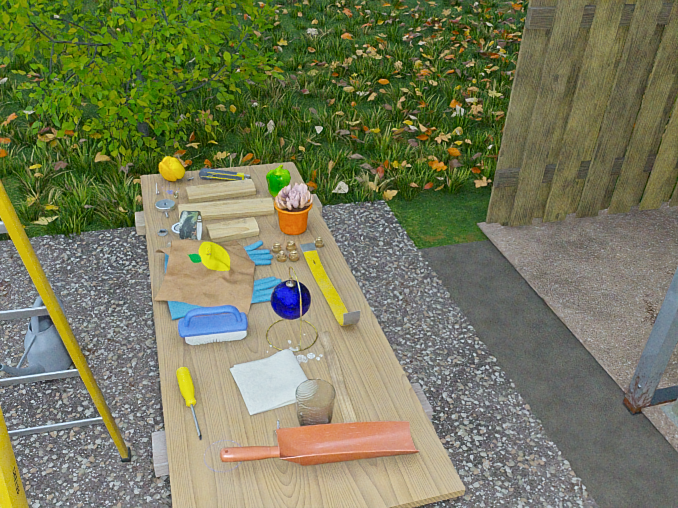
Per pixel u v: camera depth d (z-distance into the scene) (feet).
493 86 17.992
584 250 11.237
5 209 4.084
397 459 4.429
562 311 9.796
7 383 5.632
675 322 7.425
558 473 7.343
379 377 5.070
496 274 10.702
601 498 7.210
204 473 4.268
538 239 11.470
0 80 16.817
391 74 18.317
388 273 10.450
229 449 4.241
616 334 9.405
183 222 6.268
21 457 7.208
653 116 11.071
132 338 8.890
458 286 10.380
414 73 18.591
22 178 12.453
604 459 7.658
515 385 8.604
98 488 6.941
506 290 10.347
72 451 7.303
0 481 3.296
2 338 8.800
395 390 4.963
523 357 9.063
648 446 7.849
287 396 4.803
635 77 10.517
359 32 21.922
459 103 16.552
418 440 4.573
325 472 4.316
